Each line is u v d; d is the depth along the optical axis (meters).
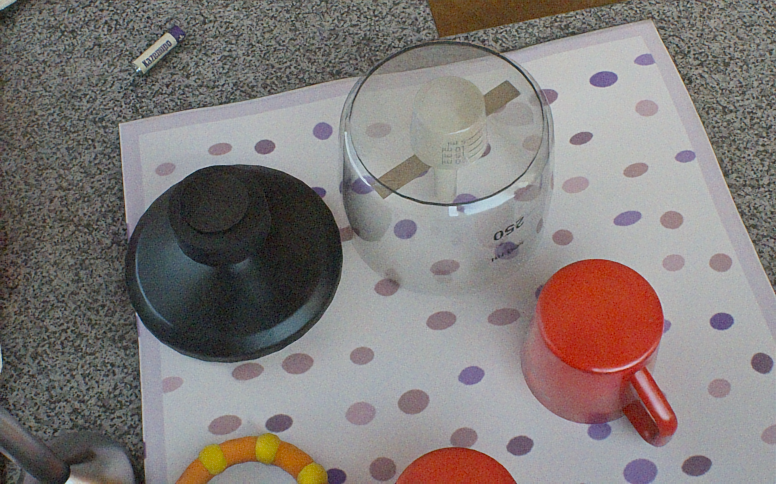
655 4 0.693
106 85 0.673
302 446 0.541
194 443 0.541
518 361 0.560
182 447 0.541
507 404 0.549
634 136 0.632
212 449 0.523
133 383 0.567
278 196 0.590
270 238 0.572
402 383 0.557
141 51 0.687
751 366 0.552
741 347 0.559
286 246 0.571
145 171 0.631
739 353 0.557
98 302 0.593
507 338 0.568
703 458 0.530
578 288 0.509
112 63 0.682
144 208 0.616
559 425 0.542
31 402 0.563
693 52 0.671
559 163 0.626
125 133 0.645
